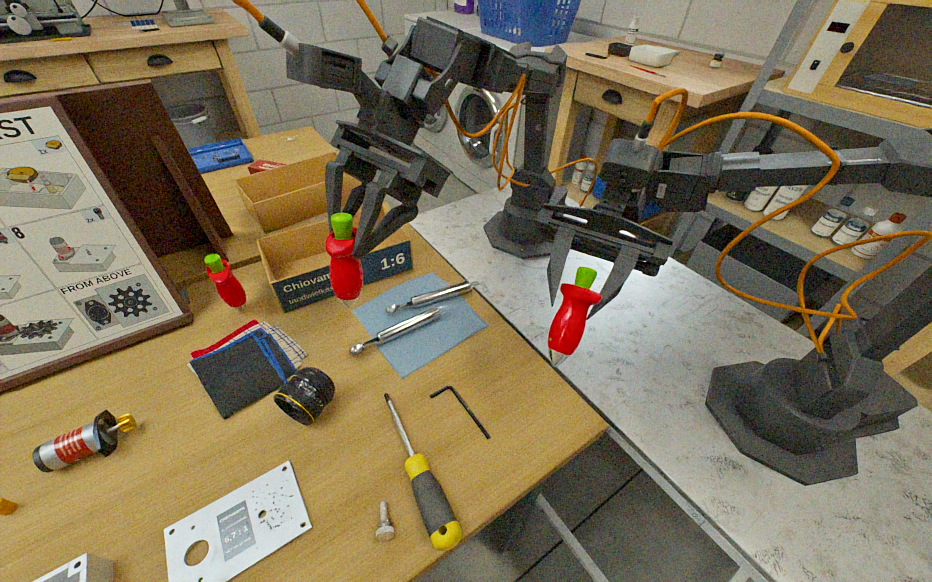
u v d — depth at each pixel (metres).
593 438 0.476
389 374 0.536
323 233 0.701
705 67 1.433
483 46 0.383
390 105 0.330
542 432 0.477
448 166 2.666
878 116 1.017
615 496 1.164
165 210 0.644
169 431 0.473
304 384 0.457
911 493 0.531
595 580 0.916
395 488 0.428
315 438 0.469
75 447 0.428
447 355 0.561
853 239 1.229
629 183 0.384
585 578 1.017
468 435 0.474
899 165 0.338
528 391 0.519
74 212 0.486
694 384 0.655
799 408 0.534
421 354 0.561
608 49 1.563
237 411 0.494
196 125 2.077
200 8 2.138
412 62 0.322
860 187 1.368
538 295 0.808
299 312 0.620
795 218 1.383
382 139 0.334
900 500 0.525
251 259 0.724
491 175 2.242
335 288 0.395
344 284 0.388
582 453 1.258
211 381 0.505
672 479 0.542
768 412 0.557
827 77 1.069
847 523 0.504
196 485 0.428
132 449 0.457
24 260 0.477
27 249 0.475
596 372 0.670
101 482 0.430
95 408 0.495
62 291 0.507
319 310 0.624
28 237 0.472
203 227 0.648
